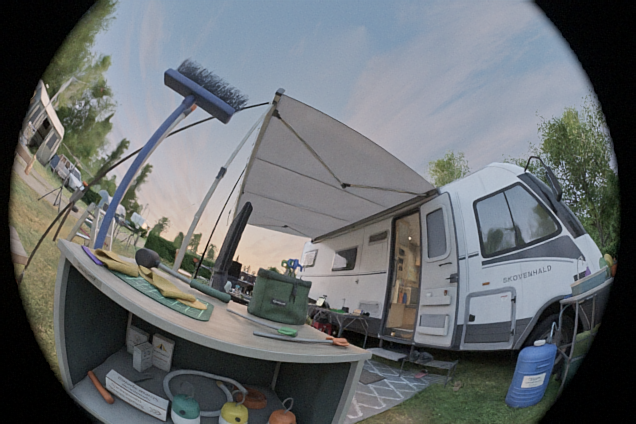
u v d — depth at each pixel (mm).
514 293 808
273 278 452
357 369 250
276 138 1692
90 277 87
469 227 1611
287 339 266
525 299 664
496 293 999
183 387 228
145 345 238
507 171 1238
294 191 2692
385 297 2333
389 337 1922
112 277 132
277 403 332
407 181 2164
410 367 1507
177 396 136
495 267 1132
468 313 1184
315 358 218
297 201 2997
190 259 6714
